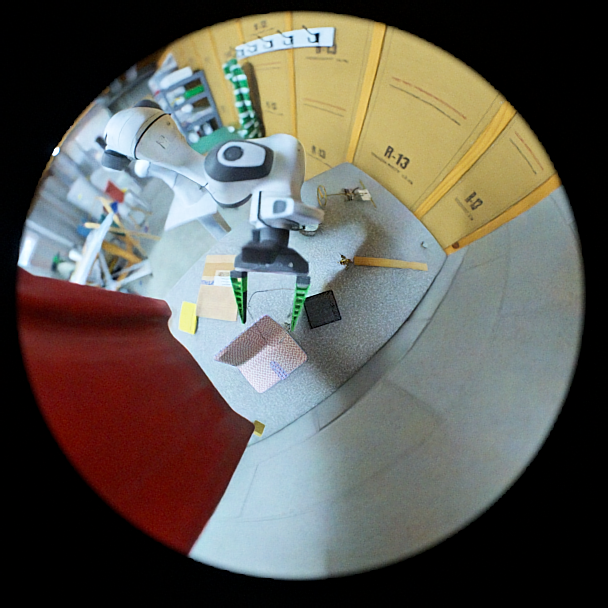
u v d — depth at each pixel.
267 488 0.166
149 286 1.423
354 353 0.438
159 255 1.483
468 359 0.149
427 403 0.161
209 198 0.643
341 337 0.446
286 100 0.418
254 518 0.082
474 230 0.321
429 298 0.422
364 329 0.448
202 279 0.474
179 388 0.159
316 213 0.210
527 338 0.055
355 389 0.364
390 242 0.492
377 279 0.471
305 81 0.264
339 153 0.576
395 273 0.474
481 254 0.268
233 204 0.290
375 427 0.201
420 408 0.166
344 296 0.465
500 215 0.186
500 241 0.192
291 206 0.184
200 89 0.386
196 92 0.395
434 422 0.122
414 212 0.522
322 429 0.300
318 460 0.201
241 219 1.514
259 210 0.219
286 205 0.190
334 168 0.552
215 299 0.462
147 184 1.790
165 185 1.715
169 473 0.052
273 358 0.432
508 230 0.165
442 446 0.080
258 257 0.194
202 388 0.203
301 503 0.107
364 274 0.474
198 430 0.135
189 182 0.533
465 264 0.332
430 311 0.365
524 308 0.077
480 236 0.305
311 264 0.481
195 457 0.094
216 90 0.449
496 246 0.206
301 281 0.273
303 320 0.456
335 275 0.475
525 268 0.090
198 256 1.459
